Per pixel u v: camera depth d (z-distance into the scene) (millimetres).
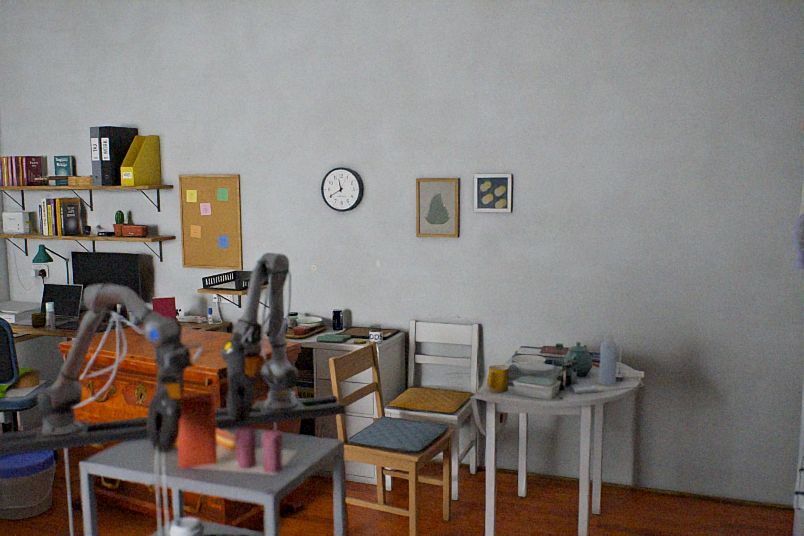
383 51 4104
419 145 4095
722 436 3715
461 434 4212
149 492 3505
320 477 4092
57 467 4245
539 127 3854
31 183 4915
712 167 3584
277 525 1818
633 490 3884
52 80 4948
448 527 3497
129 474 1948
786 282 3529
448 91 4001
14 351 3801
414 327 4173
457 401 3865
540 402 2946
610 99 3713
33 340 4880
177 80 4599
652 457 3850
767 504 3664
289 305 2272
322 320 4439
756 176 3521
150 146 4622
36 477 3610
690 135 3602
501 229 3989
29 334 4892
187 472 1931
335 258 4359
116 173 4580
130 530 3482
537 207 3907
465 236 4065
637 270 3766
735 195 3563
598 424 3548
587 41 3719
